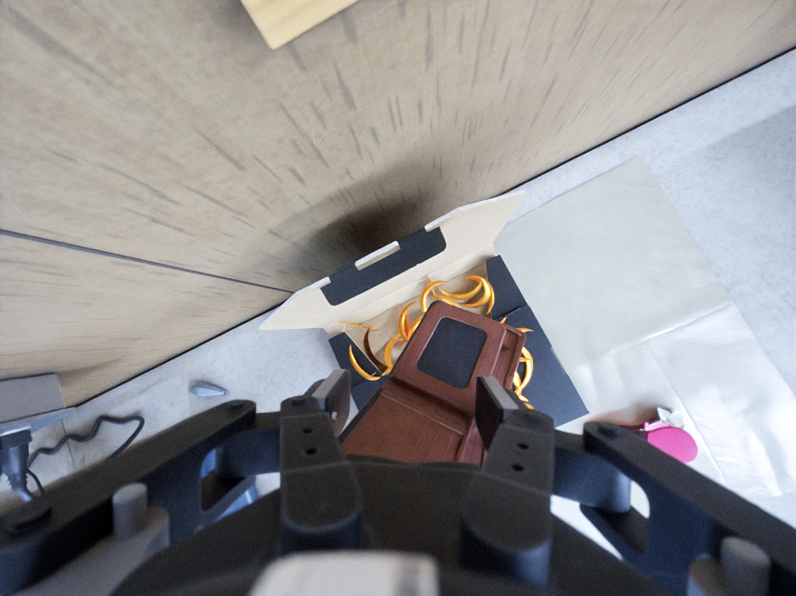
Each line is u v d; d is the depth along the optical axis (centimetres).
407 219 36.9
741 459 35.5
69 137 12.1
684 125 39.8
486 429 12.0
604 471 8.4
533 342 37.7
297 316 28.6
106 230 17.5
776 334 36.2
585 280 39.8
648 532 6.9
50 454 49.6
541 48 19.1
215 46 11.4
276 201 22.0
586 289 39.7
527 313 38.0
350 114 17.3
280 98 14.5
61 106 11.0
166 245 21.3
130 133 13.0
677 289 38.1
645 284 38.7
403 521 5.5
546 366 37.2
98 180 14.4
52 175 13.2
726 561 5.1
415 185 29.3
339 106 16.5
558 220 41.1
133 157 14.1
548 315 40.0
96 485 6.1
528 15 16.3
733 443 35.7
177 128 13.7
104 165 13.8
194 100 12.9
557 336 39.6
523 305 38.6
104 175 14.3
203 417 9.1
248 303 40.4
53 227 15.8
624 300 38.9
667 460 7.4
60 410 32.1
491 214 25.8
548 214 41.4
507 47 17.8
